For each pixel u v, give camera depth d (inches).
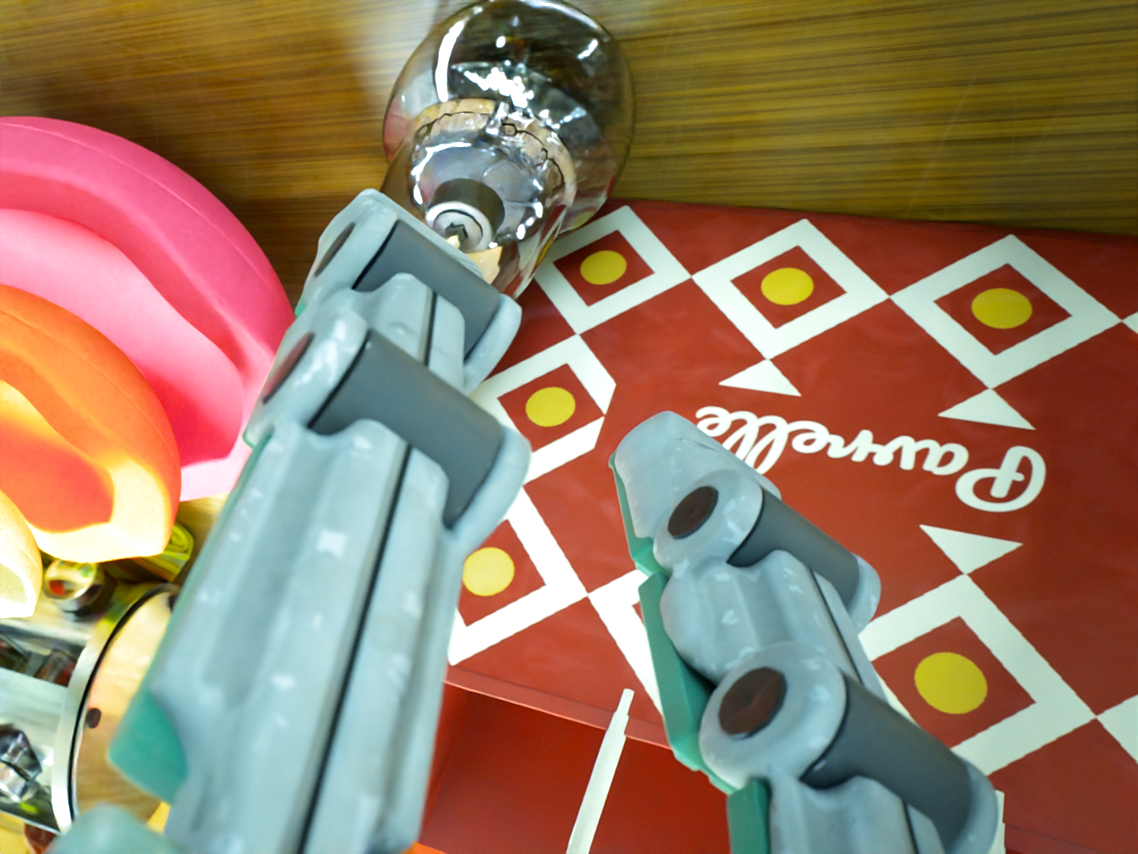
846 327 13.73
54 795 29.80
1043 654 10.79
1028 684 10.66
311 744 2.68
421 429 3.82
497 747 17.99
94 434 16.61
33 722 29.97
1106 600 10.93
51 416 16.88
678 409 13.69
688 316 14.53
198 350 21.71
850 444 12.74
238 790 2.52
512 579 12.91
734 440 13.20
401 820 2.90
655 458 6.26
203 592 3.09
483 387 14.77
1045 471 11.90
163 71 18.28
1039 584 11.20
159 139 19.58
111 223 16.76
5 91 20.38
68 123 17.80
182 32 17.47
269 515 3.41
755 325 14.13
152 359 22.58
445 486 3.75
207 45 17.45
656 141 15.28
